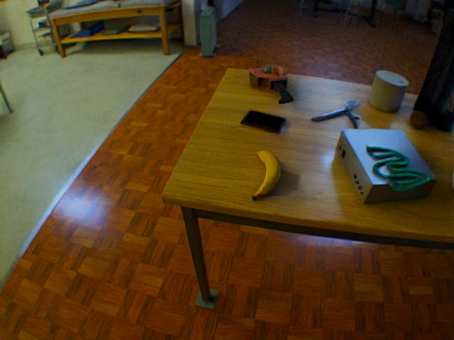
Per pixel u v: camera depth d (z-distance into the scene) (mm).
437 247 625
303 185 661
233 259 1341
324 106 931
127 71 3017
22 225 1451
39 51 3786
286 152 751
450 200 611
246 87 1028
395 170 588
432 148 769
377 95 902
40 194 1642
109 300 1166
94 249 1365
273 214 602
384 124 859
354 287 1206
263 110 907
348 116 871
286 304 1166
